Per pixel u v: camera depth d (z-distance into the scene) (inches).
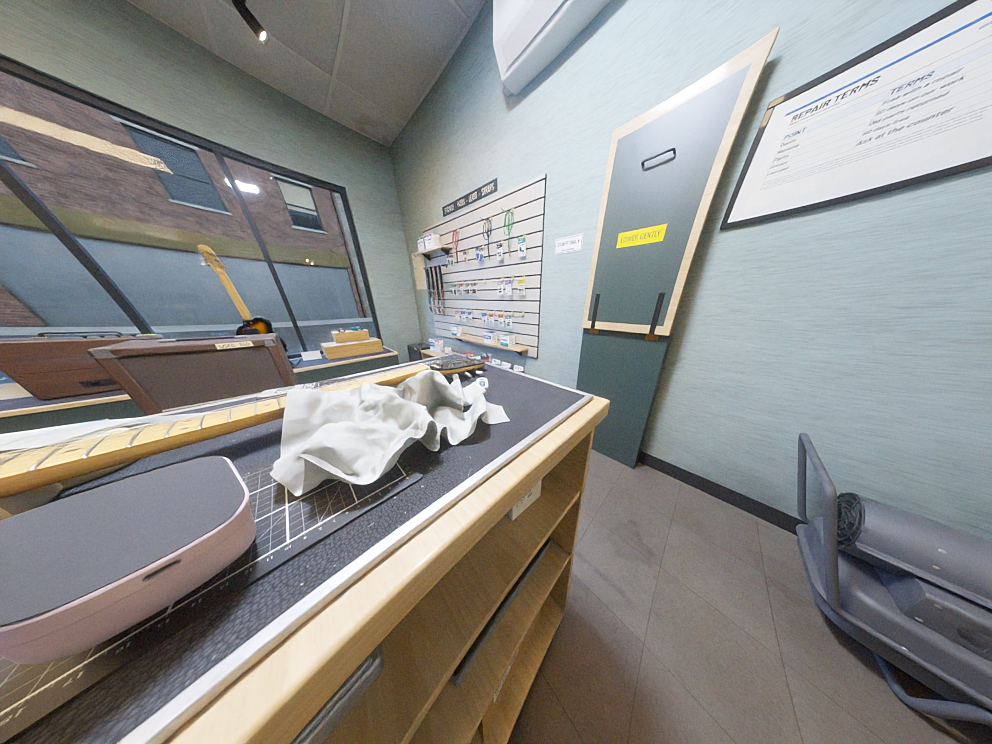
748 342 41.82
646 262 45.54
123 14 70.85
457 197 85.66
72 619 5.06
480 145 71.94
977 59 28.38
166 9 70.81
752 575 38.85
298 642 6.03
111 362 38.39
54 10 66.94
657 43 41.43
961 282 30.61
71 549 5.42
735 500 49.81
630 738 25.82
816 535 36.17
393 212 116.72
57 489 10.54
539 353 77.70
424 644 13.05
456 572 16.05
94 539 5.56
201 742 5.12
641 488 54.20
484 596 14.81
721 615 34.23
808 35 33.15
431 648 12.91
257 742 5.24
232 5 66.89
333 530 8.11
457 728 16.74
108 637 5.63
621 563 39.51
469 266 90.26
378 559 7.41
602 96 47.74
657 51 41.56
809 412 39.58
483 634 20.29
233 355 45.18
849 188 32.65
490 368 25.76
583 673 29.02
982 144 28.68
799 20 33.42
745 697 28.59
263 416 12.48
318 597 6.48
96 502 5.99
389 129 99.07
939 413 33.42
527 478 11.15
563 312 66.73
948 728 29.47
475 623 13.71
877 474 37.55
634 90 44.31
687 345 47.96
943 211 30.28
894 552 28.76
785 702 28.73
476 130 71.57
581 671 29.14
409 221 115.50
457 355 31.50
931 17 29.15
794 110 34.01
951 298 31.08
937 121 29.51
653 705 27.48
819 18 32.66
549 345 73.71
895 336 33.44
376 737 10.90
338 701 10.93
